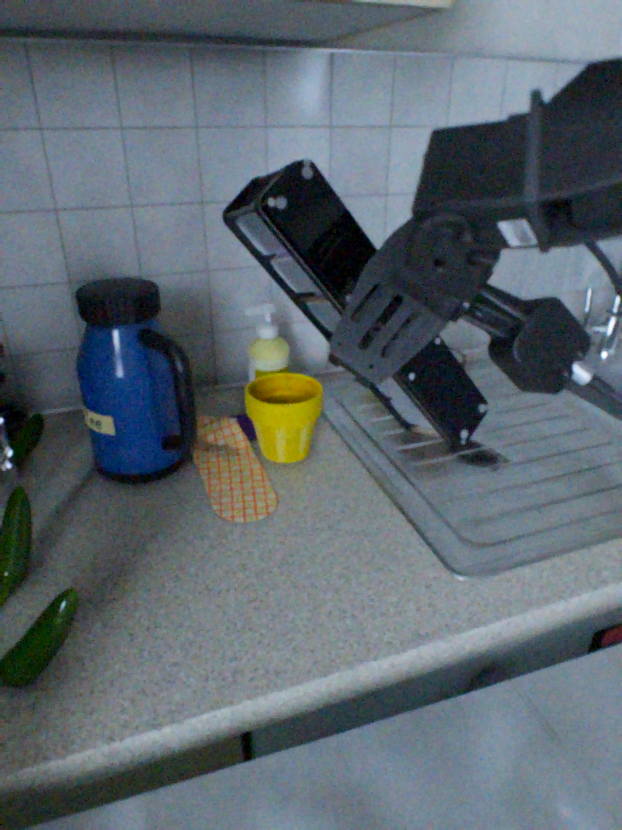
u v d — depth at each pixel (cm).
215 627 53.2
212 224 86.2
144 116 76.9
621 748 43.2
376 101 86.4
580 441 84.3
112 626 53.1
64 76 71.9
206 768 51.6
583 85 23.8
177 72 75.9
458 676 58.1
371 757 42.6
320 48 80.5
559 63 93.7
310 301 47.6
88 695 46.8
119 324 64.7
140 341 66.1
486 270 31.7
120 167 78.6
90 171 77.5
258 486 72.7
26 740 43.4
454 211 25.8
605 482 75.0
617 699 46.8
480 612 54.9
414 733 44.3
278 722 51.3
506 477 75.9
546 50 92.9
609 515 67.9
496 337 34.6
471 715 45.6
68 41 70.3
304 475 75.4
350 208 92.5
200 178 82.7
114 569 59.8
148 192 81.2
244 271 91.1
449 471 77.1
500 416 91.1
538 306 33.5
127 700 46.5
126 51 72.9
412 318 38.8
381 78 85.2
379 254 37.9
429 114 90.1
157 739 44.6
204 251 87.5
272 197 38.7
